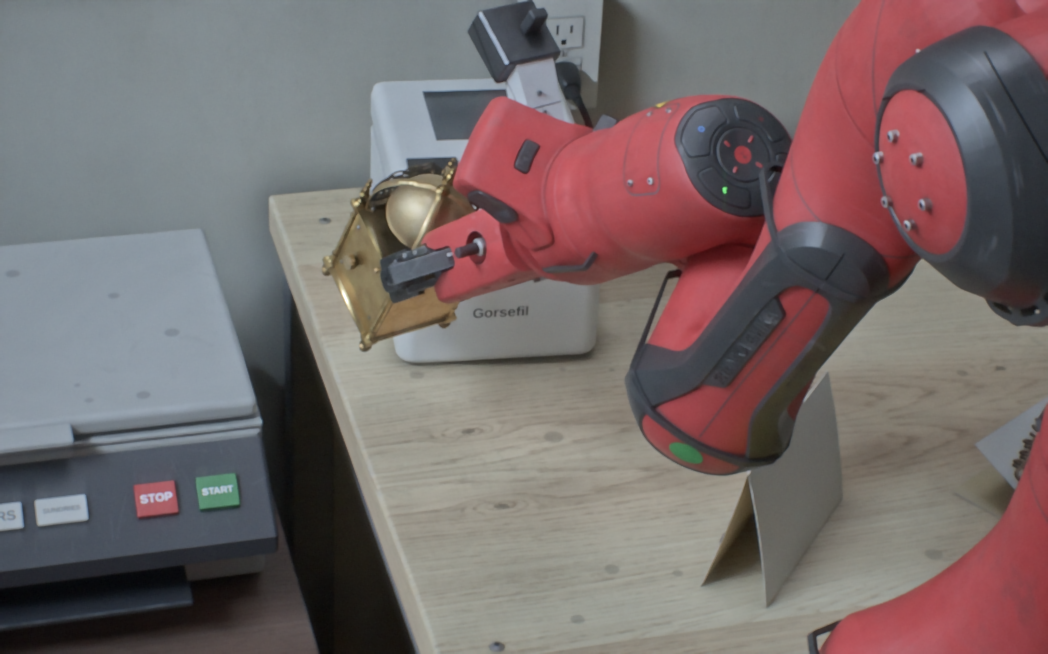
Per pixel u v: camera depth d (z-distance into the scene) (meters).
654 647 1.404
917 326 1.773
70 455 1.576
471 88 1.774
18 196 1.869
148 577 1.609
